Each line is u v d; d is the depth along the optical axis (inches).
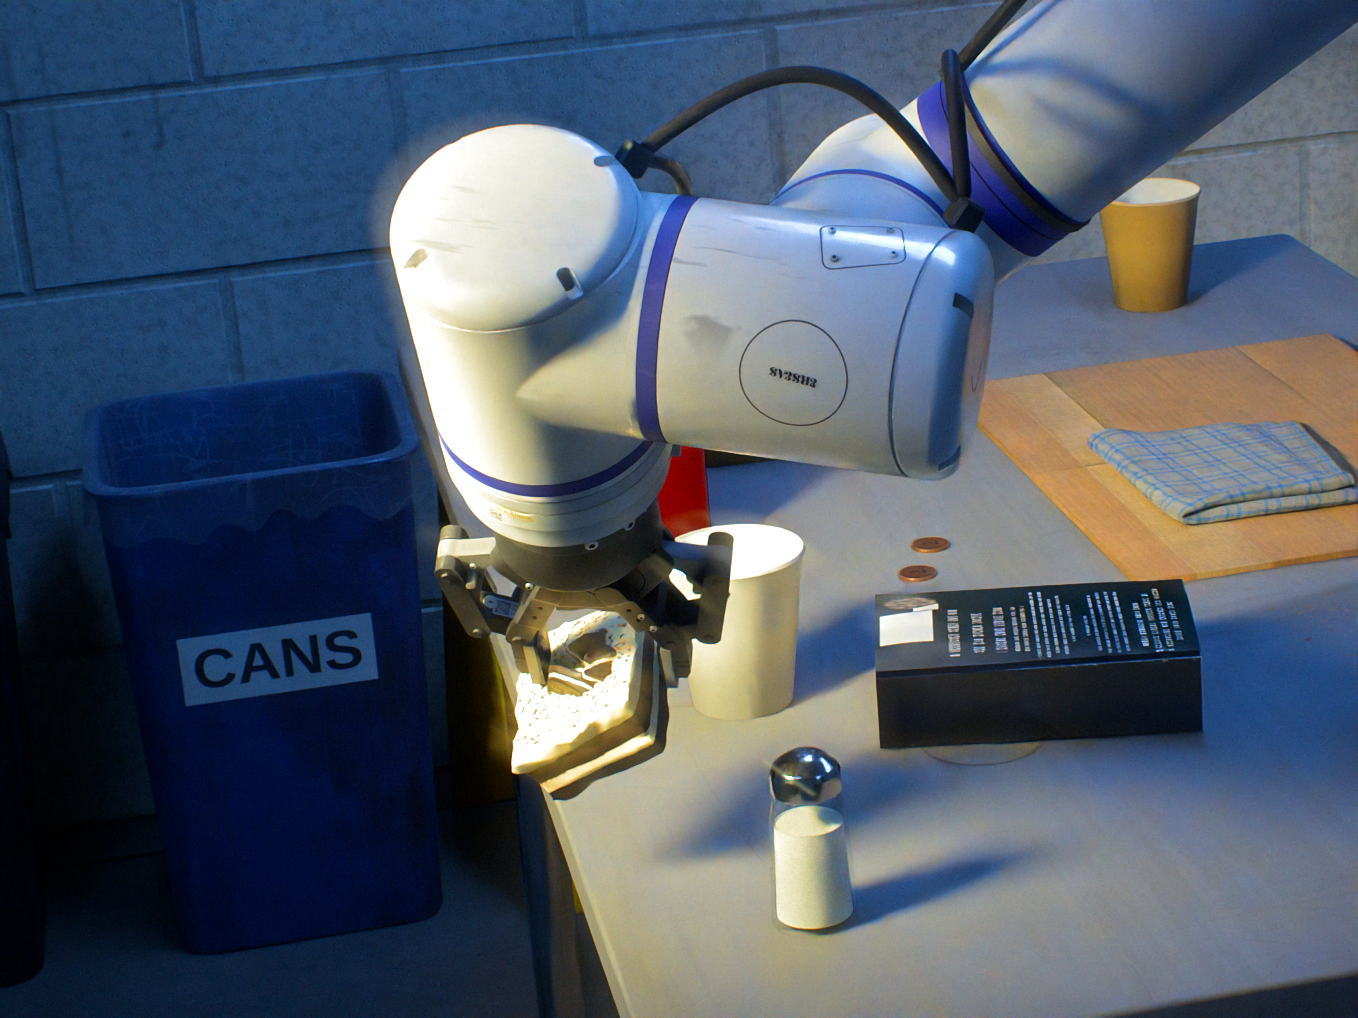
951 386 45.80
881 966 55.11
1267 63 48.85
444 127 125.74
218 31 122.65
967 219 47.65
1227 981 53.68
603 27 125.82
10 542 127.37
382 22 123.89
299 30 123.30
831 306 45.96
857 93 47.92
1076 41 49.16
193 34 122.60
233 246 125.42
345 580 115.21
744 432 47.01
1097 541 74.21
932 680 63.42
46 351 125.20
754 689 65.69
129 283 125.19
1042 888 57.54
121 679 130.19
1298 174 134.09
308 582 114.93
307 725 116.92
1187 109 49.21
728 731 65.49
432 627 132.32
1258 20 48.21
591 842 60.82
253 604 114.77
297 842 118.52
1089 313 93.27
